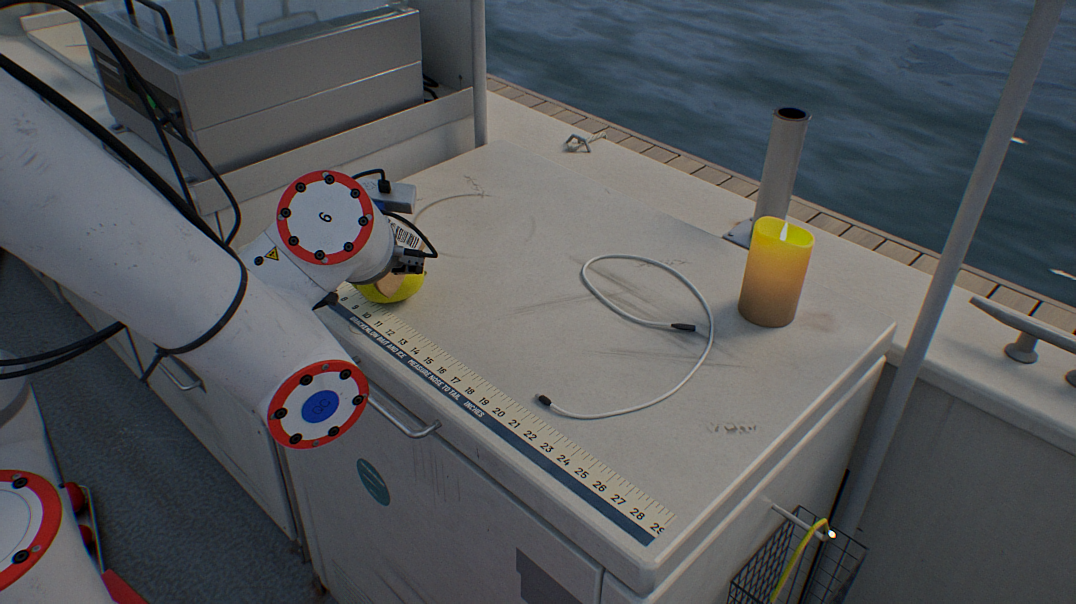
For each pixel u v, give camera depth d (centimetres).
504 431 89.9
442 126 147.3
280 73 120.8
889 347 109.7
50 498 55.9
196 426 185.4
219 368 54.9
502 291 111.5
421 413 96.7
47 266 45.3
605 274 115.3
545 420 91.6
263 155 124.7
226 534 178.2
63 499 61.4
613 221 127.1
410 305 108.5
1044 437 103.1
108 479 190.0
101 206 44.8
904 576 133.4
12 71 44.5
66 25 173.2
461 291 111.3
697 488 84.1
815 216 326.8
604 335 104.1
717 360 100.6
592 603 86.5
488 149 146.7
